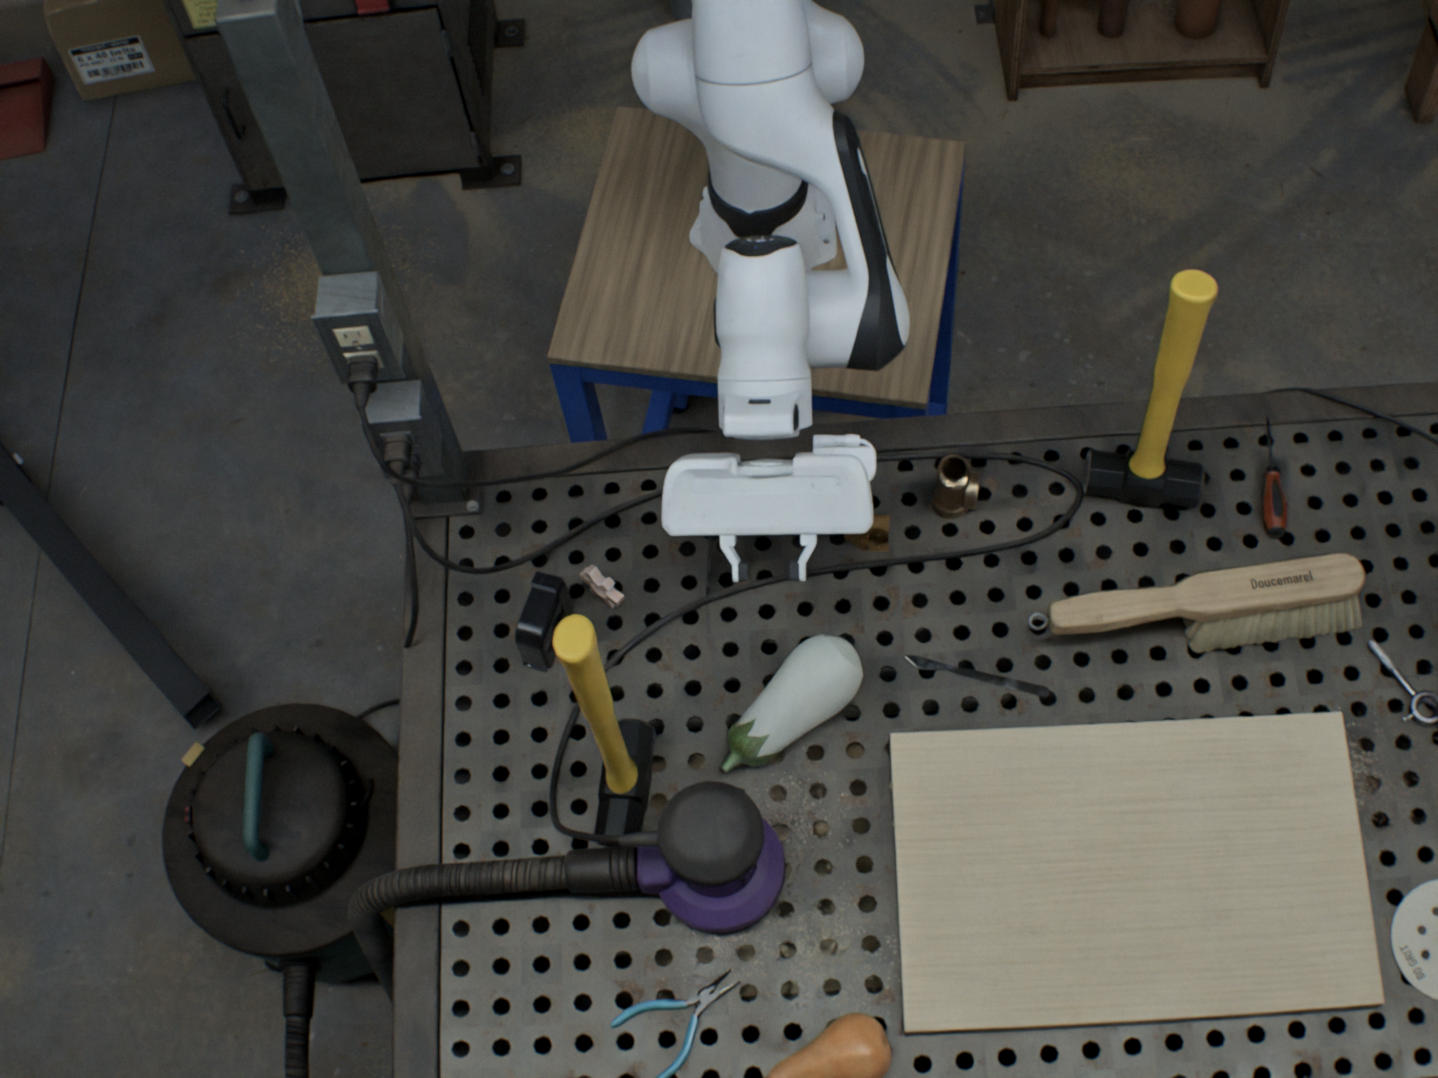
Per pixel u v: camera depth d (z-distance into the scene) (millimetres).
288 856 2257
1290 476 1906
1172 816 1722
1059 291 3066
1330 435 1966
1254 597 1760
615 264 2252
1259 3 3188
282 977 2599
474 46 3100
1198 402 1955
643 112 2365
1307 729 1753
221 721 2796
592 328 2209
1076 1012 1641
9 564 2955
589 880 1695
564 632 1456
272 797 2285
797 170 1640
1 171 3369
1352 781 1744
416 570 1922
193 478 3008
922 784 1755
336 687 2811
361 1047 2544
